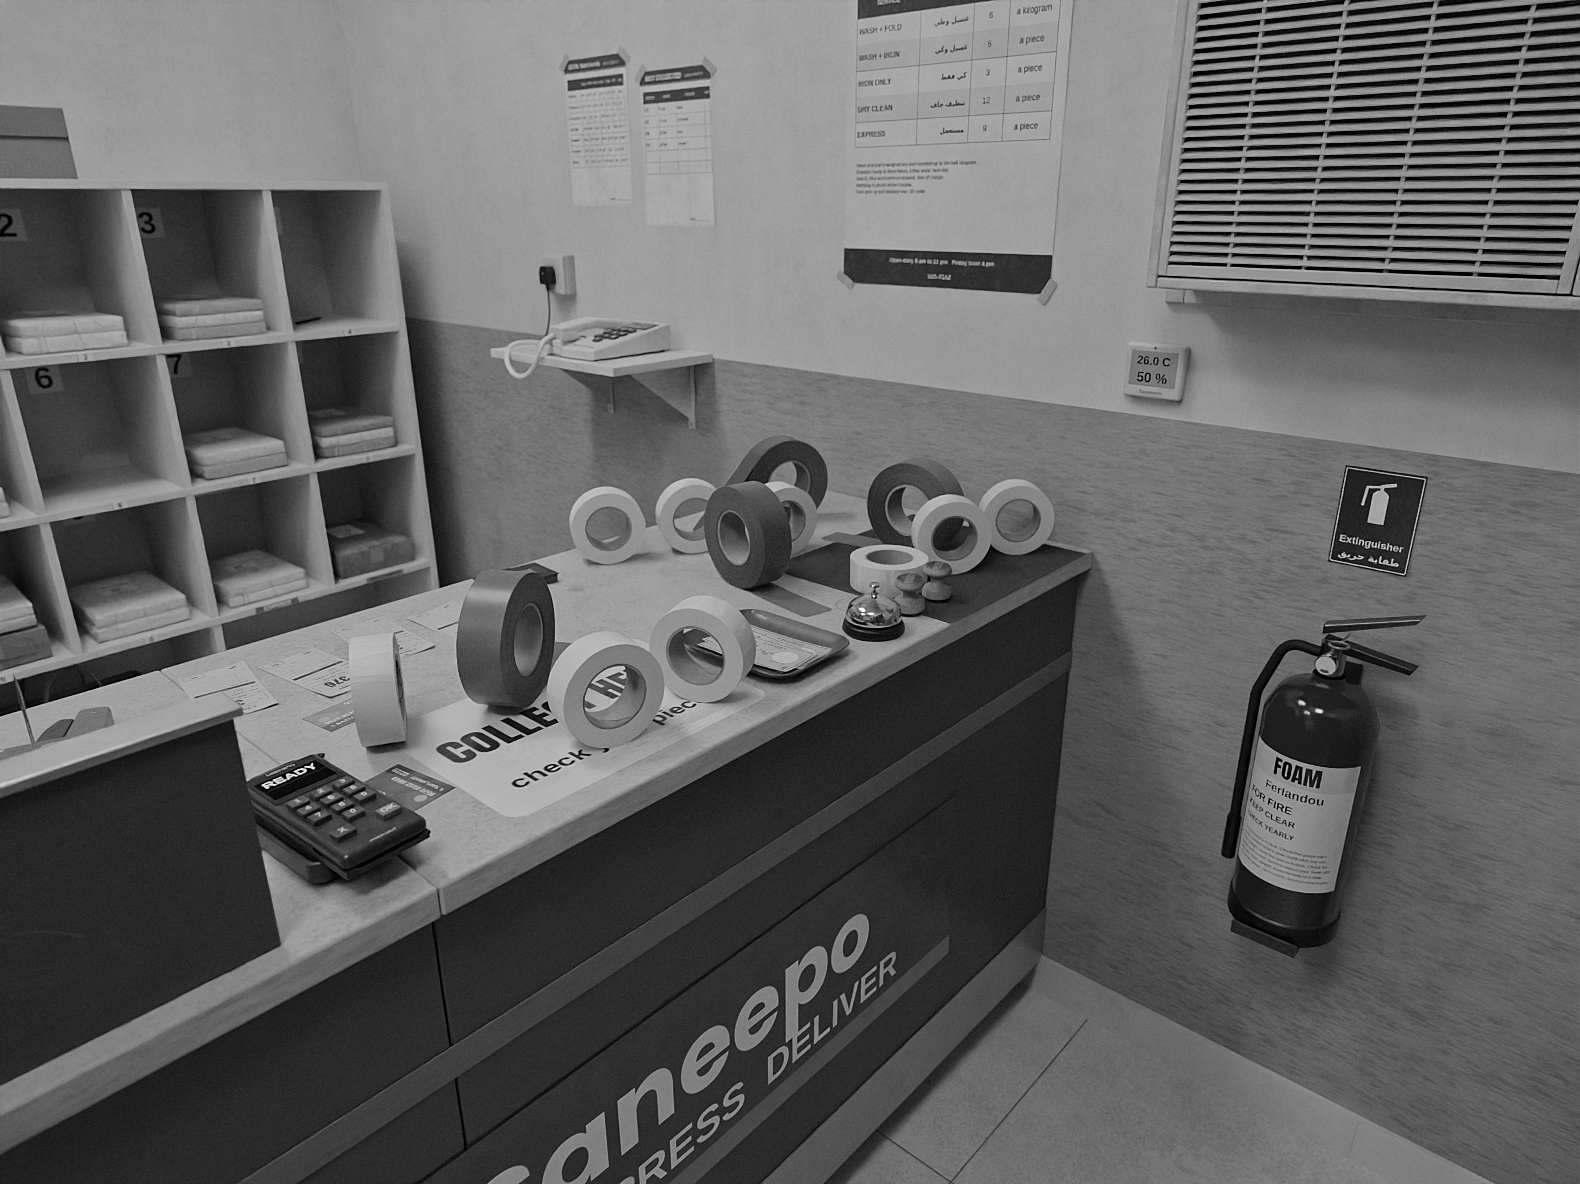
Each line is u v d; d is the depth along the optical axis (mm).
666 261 2204
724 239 2077
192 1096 770
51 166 2155
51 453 2531
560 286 2410
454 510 3082
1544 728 1342
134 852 703
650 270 2245
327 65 2807
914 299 1814
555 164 2363
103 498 2353
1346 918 1584
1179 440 1565
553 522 2748
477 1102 988
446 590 1534
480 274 2675
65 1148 710
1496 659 1358
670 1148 1236
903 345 1855
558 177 2368
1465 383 1302
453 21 2477
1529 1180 1503
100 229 2352
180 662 2823
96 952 699
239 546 2917
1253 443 1493
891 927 1522
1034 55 1558
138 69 2492
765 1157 1410
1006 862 1784
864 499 1996
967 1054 1886
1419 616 1322
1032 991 2035
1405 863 1504
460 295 2763
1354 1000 1610
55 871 669
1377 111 1168
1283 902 1468
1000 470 1788
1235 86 1256
